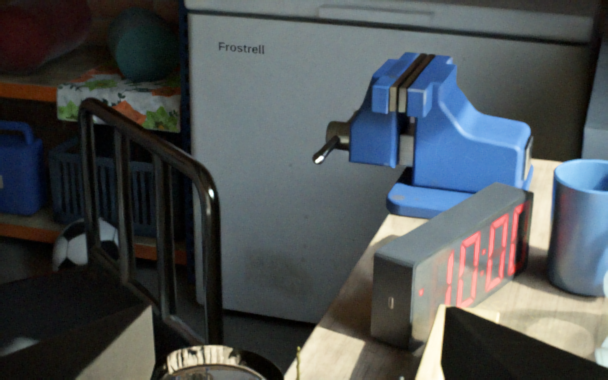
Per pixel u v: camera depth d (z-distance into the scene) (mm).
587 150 1209
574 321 802
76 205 2853
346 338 776
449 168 1009
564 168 861
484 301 833
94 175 2090
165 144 1738
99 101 1969
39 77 2772
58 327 1961
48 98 2704
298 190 2384
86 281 2147
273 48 2277
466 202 831
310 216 2399
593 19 2062
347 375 727
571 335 781
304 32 2241
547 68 2106
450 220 797
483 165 997
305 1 2211
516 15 2084
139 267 2871
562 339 775
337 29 2216
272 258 2471
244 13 2289
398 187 1028
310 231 2413
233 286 2533
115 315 135
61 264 2584
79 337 124
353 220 2369
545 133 2157
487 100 2171
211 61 2334
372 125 1020
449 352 141
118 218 1961
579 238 822
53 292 2097
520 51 2111
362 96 2254
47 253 2946
